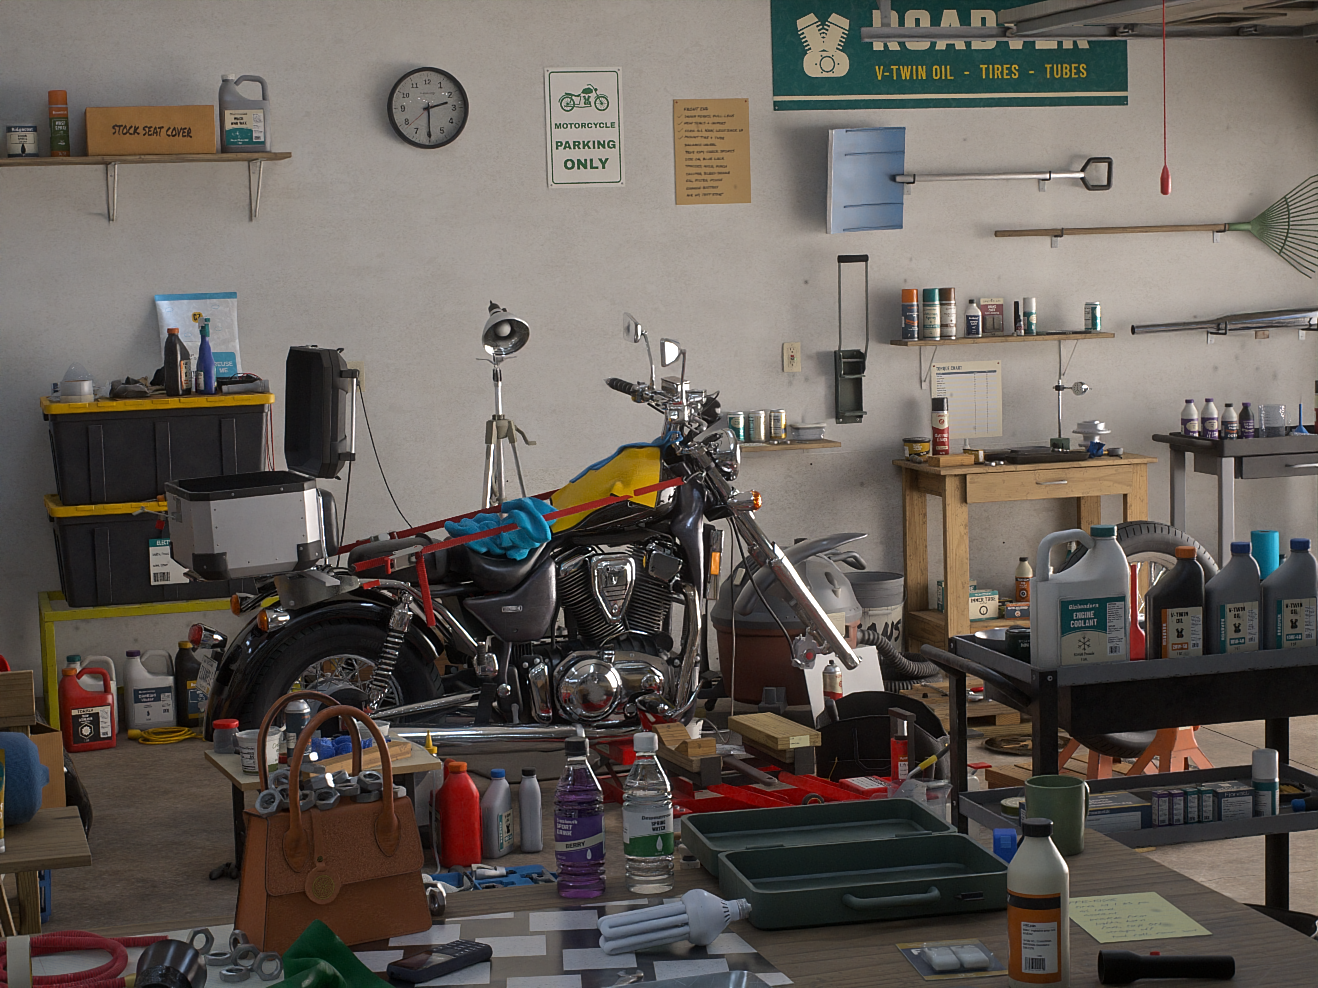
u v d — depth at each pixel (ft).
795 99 31.672
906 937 9.906
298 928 9.884
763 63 31.522
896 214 32.147
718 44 31.339
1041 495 31.268
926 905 10.156
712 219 31.529
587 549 24.868
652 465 24.951
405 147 30.389
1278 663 16.003
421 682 24.305
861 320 32.196
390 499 30.740
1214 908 10.181
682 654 25.028
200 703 29.060
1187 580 15.877
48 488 29.608
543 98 30.797
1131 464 31.638
